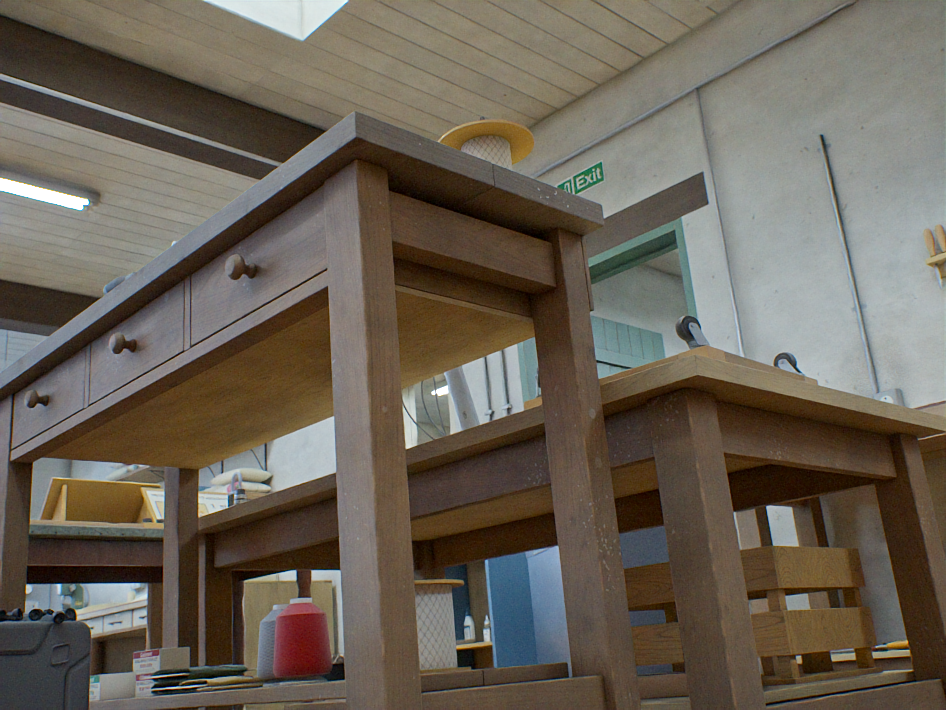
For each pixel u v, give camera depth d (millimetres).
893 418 1692
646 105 4756
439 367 1620
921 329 3620
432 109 5089
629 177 4766
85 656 1359
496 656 4439
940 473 3493
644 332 5845
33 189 5384
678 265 6347
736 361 1521
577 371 1371
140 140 4624
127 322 1633
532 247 1407
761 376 1428
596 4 4376
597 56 4758
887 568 3579
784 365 1726
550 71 4847
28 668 1290
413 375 1652
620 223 4763
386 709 1006
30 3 4076
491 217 1390
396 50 4583
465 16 4385
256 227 1360
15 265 6485
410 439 7806
